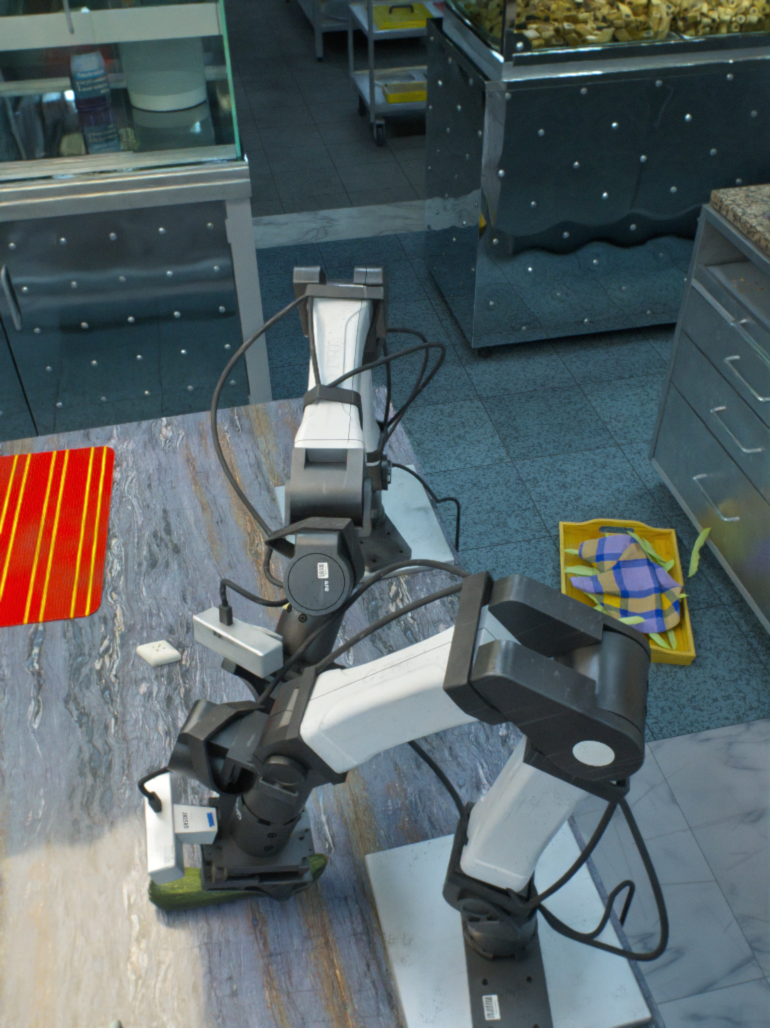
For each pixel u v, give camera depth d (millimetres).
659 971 1664
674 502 2607
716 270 2178
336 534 797
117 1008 854
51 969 881
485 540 2501
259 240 3862
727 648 2214
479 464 2743
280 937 901
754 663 2179
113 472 1435
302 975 874
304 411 902
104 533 1327
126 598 1237
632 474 2700
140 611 1220
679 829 1868
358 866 954
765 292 2097
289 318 3386
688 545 2477
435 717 659
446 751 1055
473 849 759
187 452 1471
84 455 1462
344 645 727
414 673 651
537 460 2754
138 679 1136
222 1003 856
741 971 1662
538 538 2504
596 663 621
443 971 862
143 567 1280
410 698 652
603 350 3199
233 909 922
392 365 3145
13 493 1395
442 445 2813
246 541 1317
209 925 910
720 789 1934
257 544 1312
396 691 655
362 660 1154
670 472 2473
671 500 2613
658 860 1819
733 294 2072
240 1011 851
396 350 3215
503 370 3114
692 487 2366
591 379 3068
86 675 1142
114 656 1164
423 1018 832
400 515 1334
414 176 4340
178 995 862
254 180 4328
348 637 1182
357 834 980
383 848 968
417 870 936
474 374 3099
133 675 1141
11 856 966
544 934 887
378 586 1248
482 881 772
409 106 4475
